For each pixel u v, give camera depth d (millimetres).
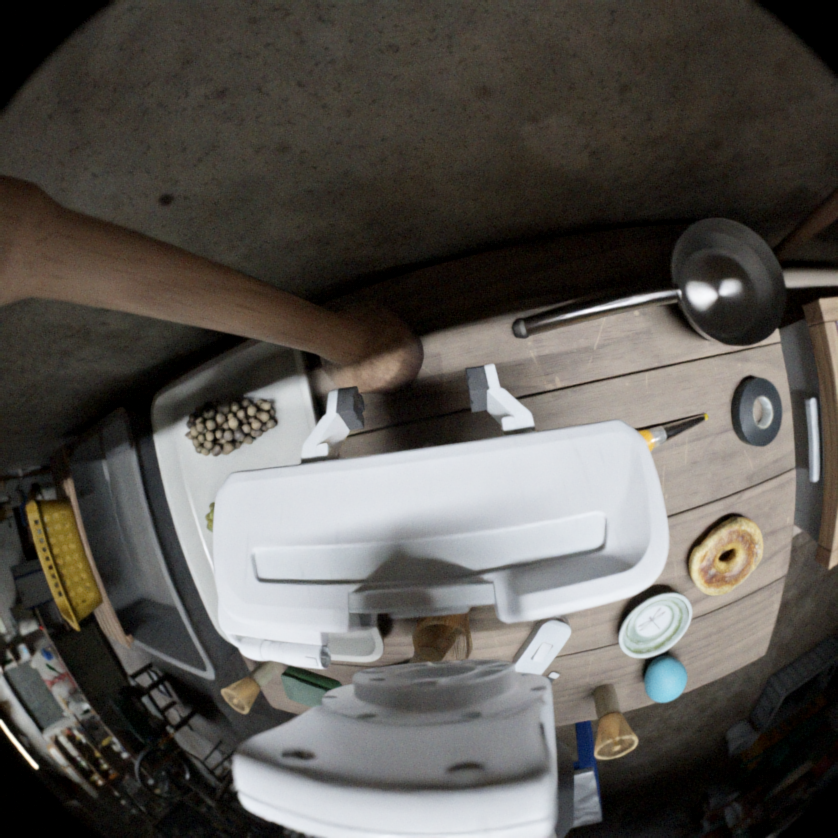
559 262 319
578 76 109
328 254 294
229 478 149
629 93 115
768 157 128
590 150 185
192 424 374
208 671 414
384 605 101
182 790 1185
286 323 167
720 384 287
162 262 84
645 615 309
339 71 97
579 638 337
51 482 634
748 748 730
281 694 450
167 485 413
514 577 110
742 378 279
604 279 310
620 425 134
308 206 211
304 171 171
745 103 80
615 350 314
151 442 450
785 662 821
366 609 104
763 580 275
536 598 97
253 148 133
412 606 99
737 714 888
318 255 290
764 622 271
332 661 413
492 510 125
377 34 78
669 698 256
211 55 57
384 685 89
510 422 151
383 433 371
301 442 390
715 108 101
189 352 414
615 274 307
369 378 279
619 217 297
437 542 125
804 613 810
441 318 350
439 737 55
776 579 269
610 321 313
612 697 301
